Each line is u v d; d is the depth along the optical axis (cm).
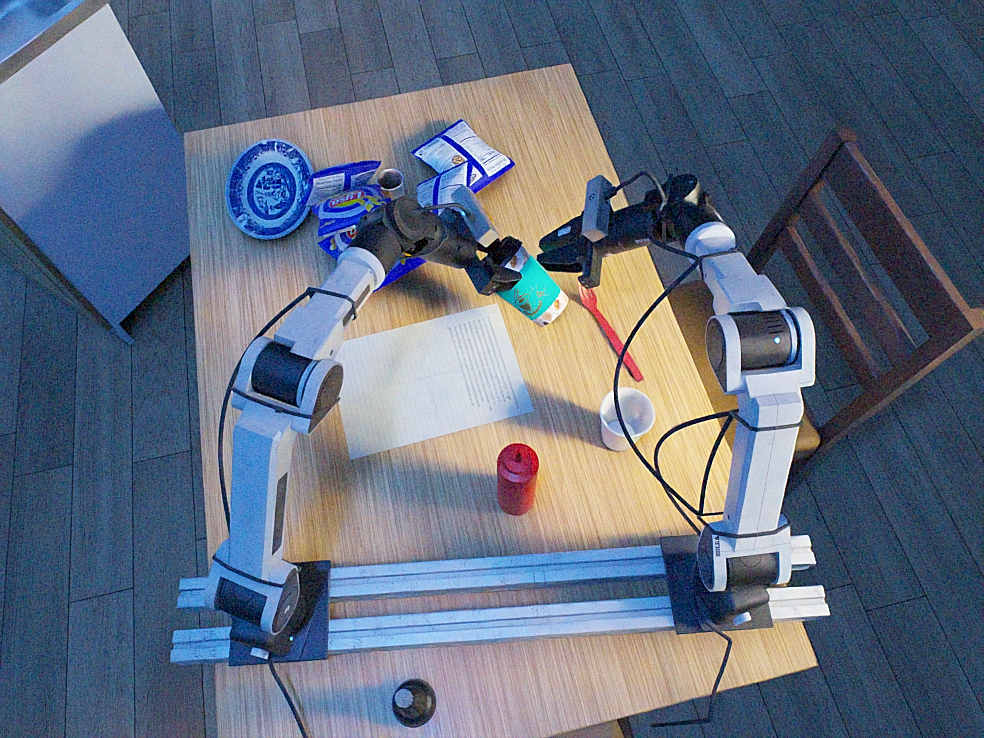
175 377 203.7
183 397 200.8
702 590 94.2
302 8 274.2
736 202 227.9
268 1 276.5
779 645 98.5
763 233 150.6
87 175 168.8
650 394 116.0
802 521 181.6
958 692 163.3
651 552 100.6
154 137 179.7
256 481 75.8
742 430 75.8
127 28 271.1
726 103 247.4
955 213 224.2
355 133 143.0
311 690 97.2
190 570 179.1
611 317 122.6
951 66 253.3
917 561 176.6
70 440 195.6
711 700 92.5
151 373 204.4
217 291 126.6
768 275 215.3
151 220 192.2
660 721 161.8
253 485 76.1
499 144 140.9
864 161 123.5
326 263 128.9
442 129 143.0
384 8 273.3
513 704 95.9
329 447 112.9
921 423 192.9
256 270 128.5
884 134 239.6
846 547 178.5
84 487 189.5
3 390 203.0
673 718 162.1
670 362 118.5
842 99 247.1
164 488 188.9
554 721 94.9
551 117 143.9
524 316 123.1
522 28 266.7
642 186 231.7
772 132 241.0
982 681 164.2
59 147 159.3
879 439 191.1
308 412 74.2
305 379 74.3
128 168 177.7
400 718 93.3
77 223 173.0
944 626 169.7
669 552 99.9
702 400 115.3
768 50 258.8
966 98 246.2
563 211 133.1
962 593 173.0
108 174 173.6
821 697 163.4
